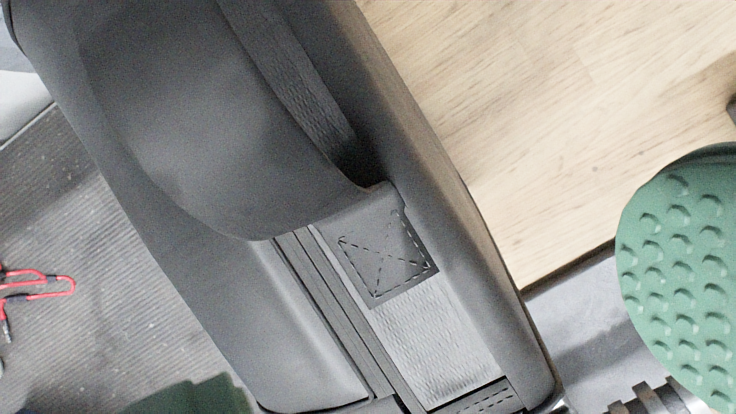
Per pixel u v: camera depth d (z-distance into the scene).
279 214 0.081
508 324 0.129
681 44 0.404
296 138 0.071
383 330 0.131
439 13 0.425
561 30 0.415
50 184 0.504
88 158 0.493
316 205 0.083
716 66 0.404
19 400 0.558
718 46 0.401
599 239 0.441
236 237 0.085
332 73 0.121
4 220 0.519
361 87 0.123
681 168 0.063
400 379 0.133
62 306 0.528
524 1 0.414
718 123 0.411
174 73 0.068
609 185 0.432
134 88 0.069
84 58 0.072
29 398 0.555
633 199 0.072
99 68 0.071
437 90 0.437
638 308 0.077
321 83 0.121
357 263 0.128
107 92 0.070
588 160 0.430
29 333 0.540
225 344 0.165
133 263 0.507
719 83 0.406
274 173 0.074
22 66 0.346
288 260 0.132
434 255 0.125
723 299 0.064
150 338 0.521
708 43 0.402
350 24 0.148
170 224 0.148
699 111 0.412
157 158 0.072
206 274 0.149
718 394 0.069
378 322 0.131
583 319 0.440
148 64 0.068
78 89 0.145
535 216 0.445
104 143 0.151
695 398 0.362
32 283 0.527
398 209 0.124
